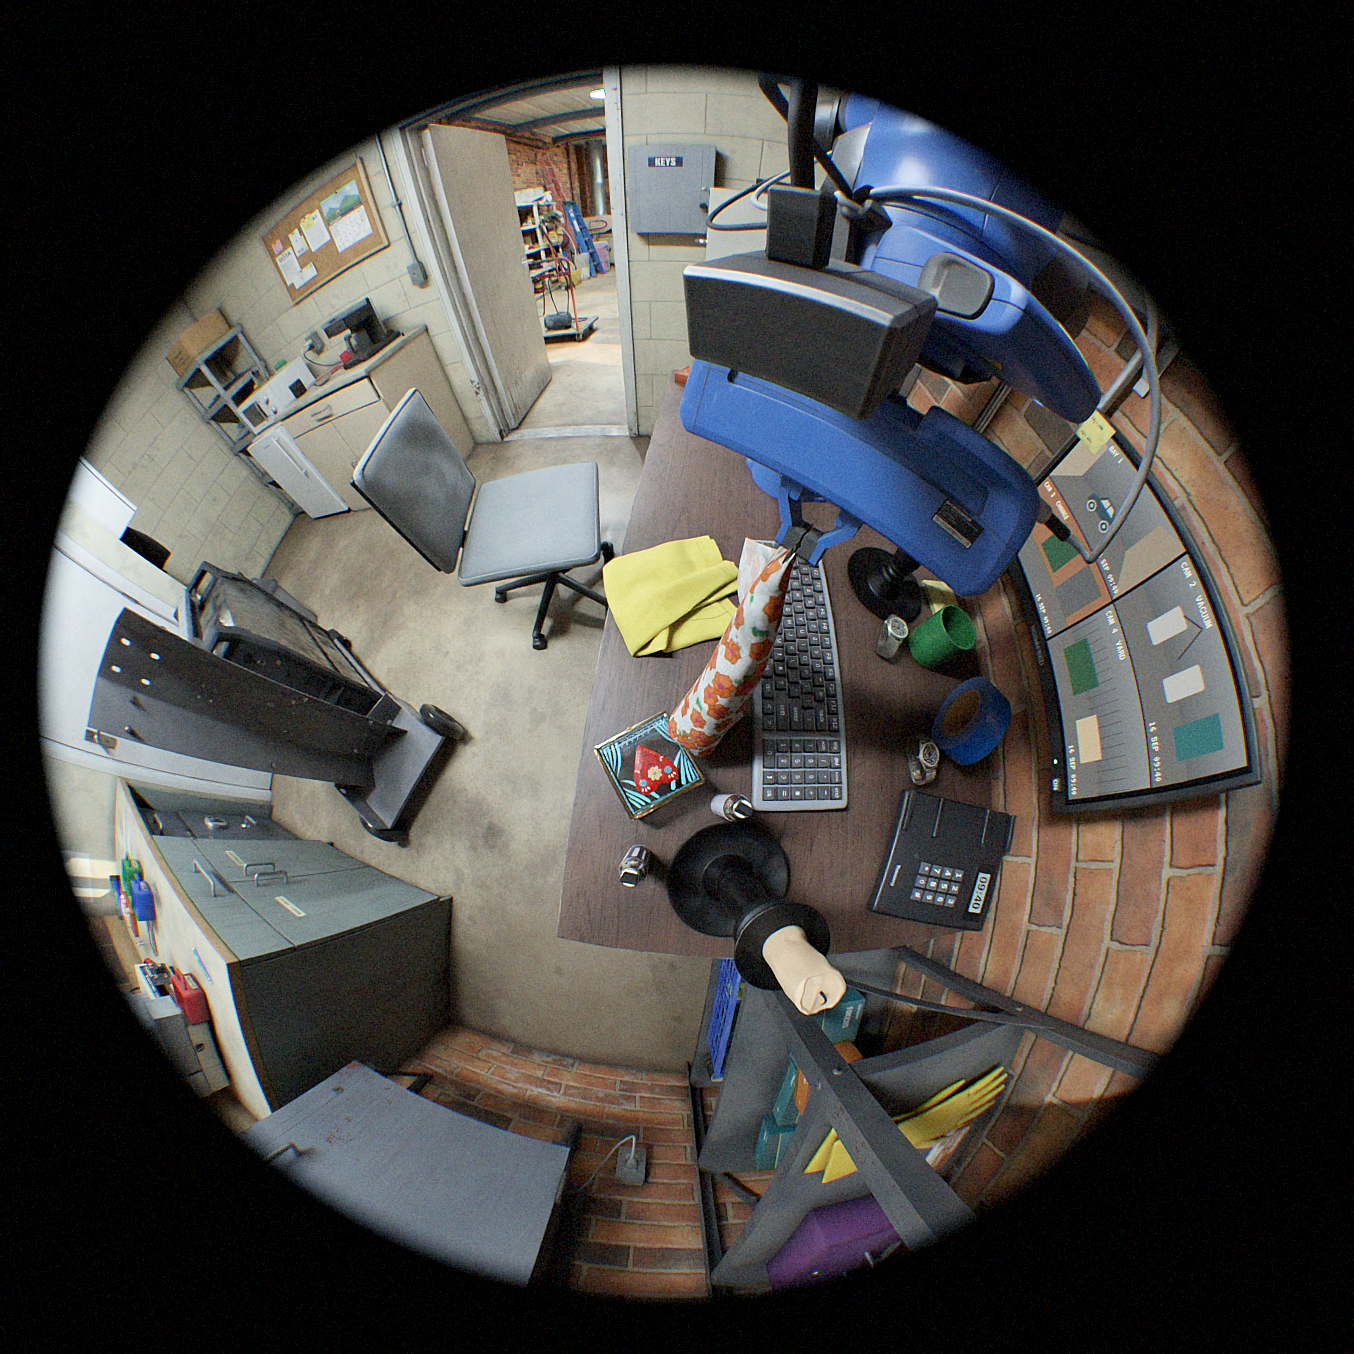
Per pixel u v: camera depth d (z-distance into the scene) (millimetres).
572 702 1256
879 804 445
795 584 529
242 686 480
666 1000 922
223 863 409
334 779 819
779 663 490
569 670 1294
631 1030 876
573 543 922
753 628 261
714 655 334
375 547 1530
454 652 1319
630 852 379
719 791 456
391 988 599
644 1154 384
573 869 422
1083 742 231
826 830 436
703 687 351
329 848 932
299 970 332
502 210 636
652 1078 764
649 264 790
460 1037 759
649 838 436
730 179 378
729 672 306
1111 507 167
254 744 533
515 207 686
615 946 388
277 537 1601
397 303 758
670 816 446
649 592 508
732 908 293
